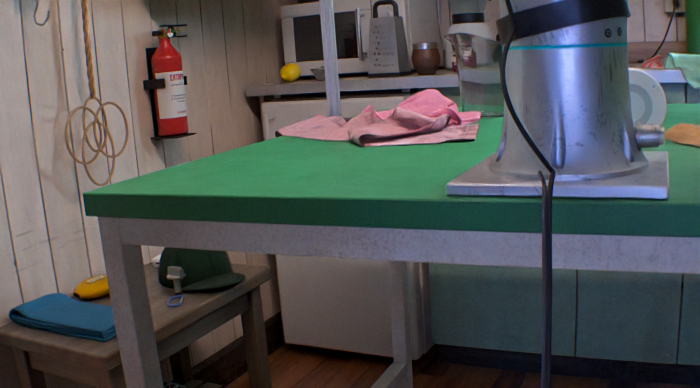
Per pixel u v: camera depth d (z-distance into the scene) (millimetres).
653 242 590
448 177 756
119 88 1762
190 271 1604
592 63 626
